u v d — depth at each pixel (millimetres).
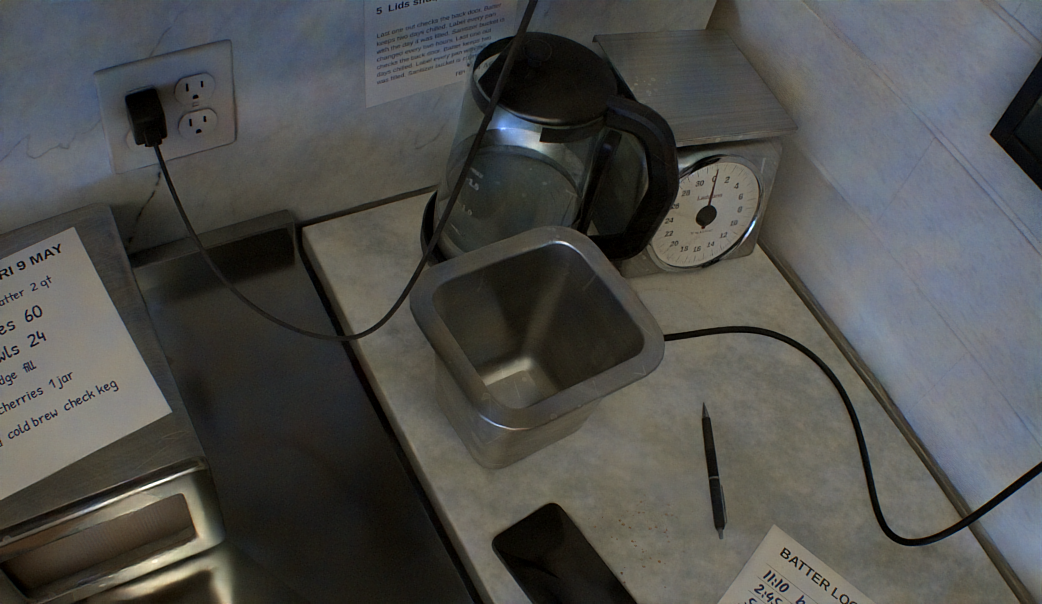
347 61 774
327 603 699
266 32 702
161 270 822
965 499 874
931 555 830
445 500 772
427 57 817
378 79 808
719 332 932
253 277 865
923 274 845
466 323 778
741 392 899
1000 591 819
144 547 686
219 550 705
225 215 849
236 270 866
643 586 760
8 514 541
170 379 630
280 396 798
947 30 729
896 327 898
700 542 794
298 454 769
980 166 747
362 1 727
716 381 901
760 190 933
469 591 994
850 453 882
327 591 705
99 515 567
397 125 873
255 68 727
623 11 898
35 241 668
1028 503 800
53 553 617
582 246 766
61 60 615
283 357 821
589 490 804
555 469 810
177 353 800
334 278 884
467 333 790
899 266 871
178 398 624
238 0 662
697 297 960
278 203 875
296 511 739
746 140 894
